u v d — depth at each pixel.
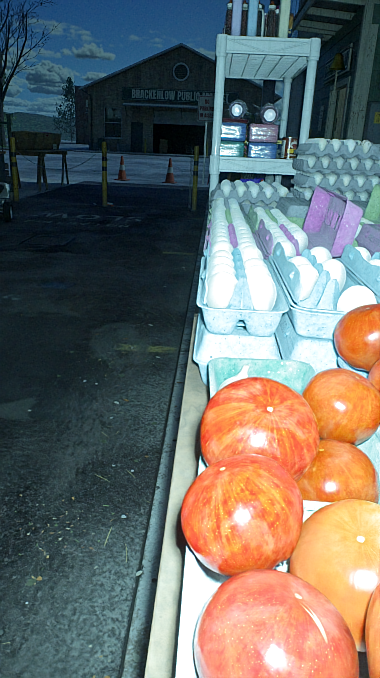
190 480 0.492
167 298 3.695
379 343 0.536
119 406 2.172
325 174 1.808
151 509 1.583
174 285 4.038
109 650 1.134
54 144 10.884
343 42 6.081
